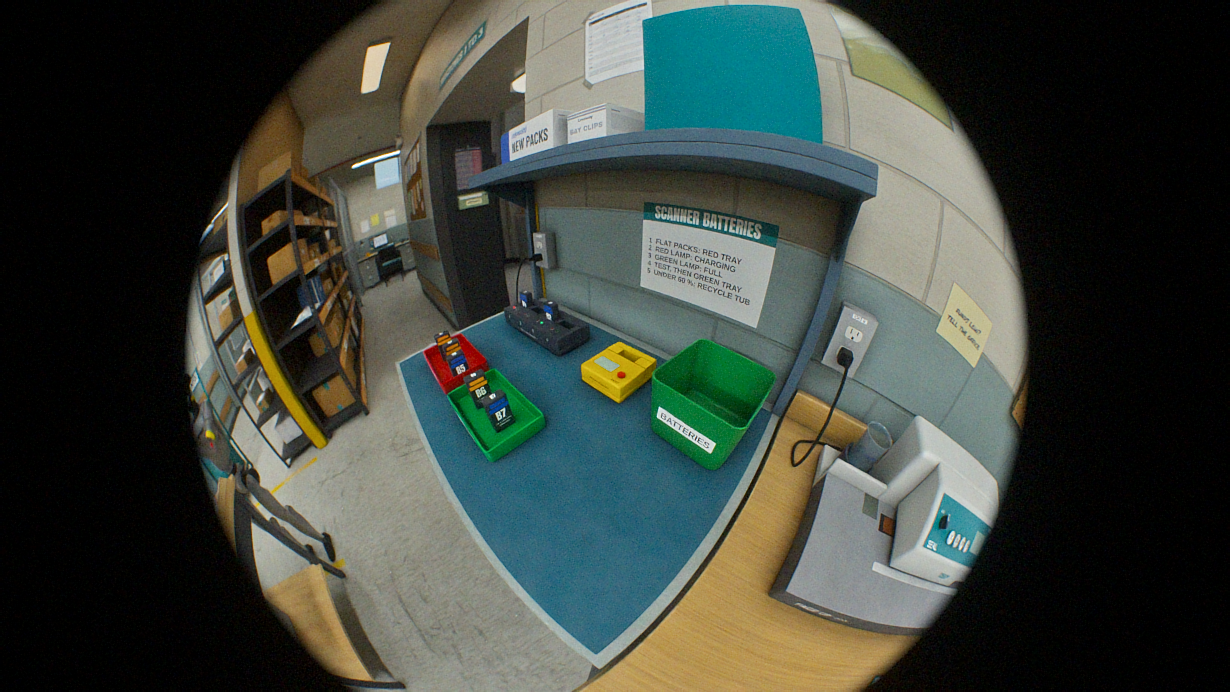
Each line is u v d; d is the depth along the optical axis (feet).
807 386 1.456
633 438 1.521
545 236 2.508
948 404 0.585
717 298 1.706
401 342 7.777
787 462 1.291
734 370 1.526
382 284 14.677
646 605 0.755
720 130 0.626
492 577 2.636
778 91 0.513
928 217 0.441
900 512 0.563
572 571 0.893
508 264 14.743
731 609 0.681
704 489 1.220
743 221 1.331
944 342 0.579
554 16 0.973
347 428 4.430
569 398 1.797
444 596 2.187
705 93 0.726
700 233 1.570
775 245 1.261
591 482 1.284
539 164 1.273
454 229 6.279
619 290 2.327
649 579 0.858
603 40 1.036
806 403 1.436
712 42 0.503
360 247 13.459
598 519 1.113
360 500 3.071
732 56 0.511
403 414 5.088
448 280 6.805
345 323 5.801
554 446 1.471
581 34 1.065
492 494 1.189
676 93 0.808
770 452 1.372
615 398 1.711
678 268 1.816
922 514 0.372
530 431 1.487
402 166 7.427
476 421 1.582
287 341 2.664
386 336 8.192
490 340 2.415
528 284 11.624
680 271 1.816
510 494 1.200
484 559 2.852
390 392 5.668
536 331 2.230
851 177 0.414
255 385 3.738
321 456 3.524
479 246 7.132
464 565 2.702
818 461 1.250
